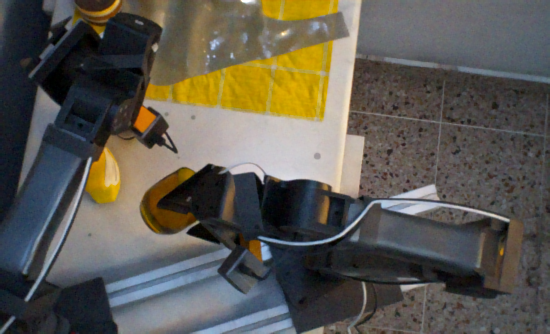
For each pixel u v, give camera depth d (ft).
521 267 7.537
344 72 4.942
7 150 5.522
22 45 5.546
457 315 7.434
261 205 3.199
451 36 6.976
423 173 7.712
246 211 3.183
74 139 3.061
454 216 7.629
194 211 3.260
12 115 5.530
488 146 7.779
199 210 3.236
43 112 4.857
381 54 7.580
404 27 6.919
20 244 3.018
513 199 7.673
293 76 4.927
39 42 5.899
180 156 4.814
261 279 3.136
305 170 4.808
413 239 3.205
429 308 7.443
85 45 3.516
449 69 7.614
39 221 3.034
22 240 3.022
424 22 6.769
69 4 5.007
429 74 7.794
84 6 4.736
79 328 4.410
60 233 4.704
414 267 3.659
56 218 3.073
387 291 4.513
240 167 4.805
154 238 4.707
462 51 7.264
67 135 3.063
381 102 7.855
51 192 3.048
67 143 3.062
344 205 3.158
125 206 4.744
